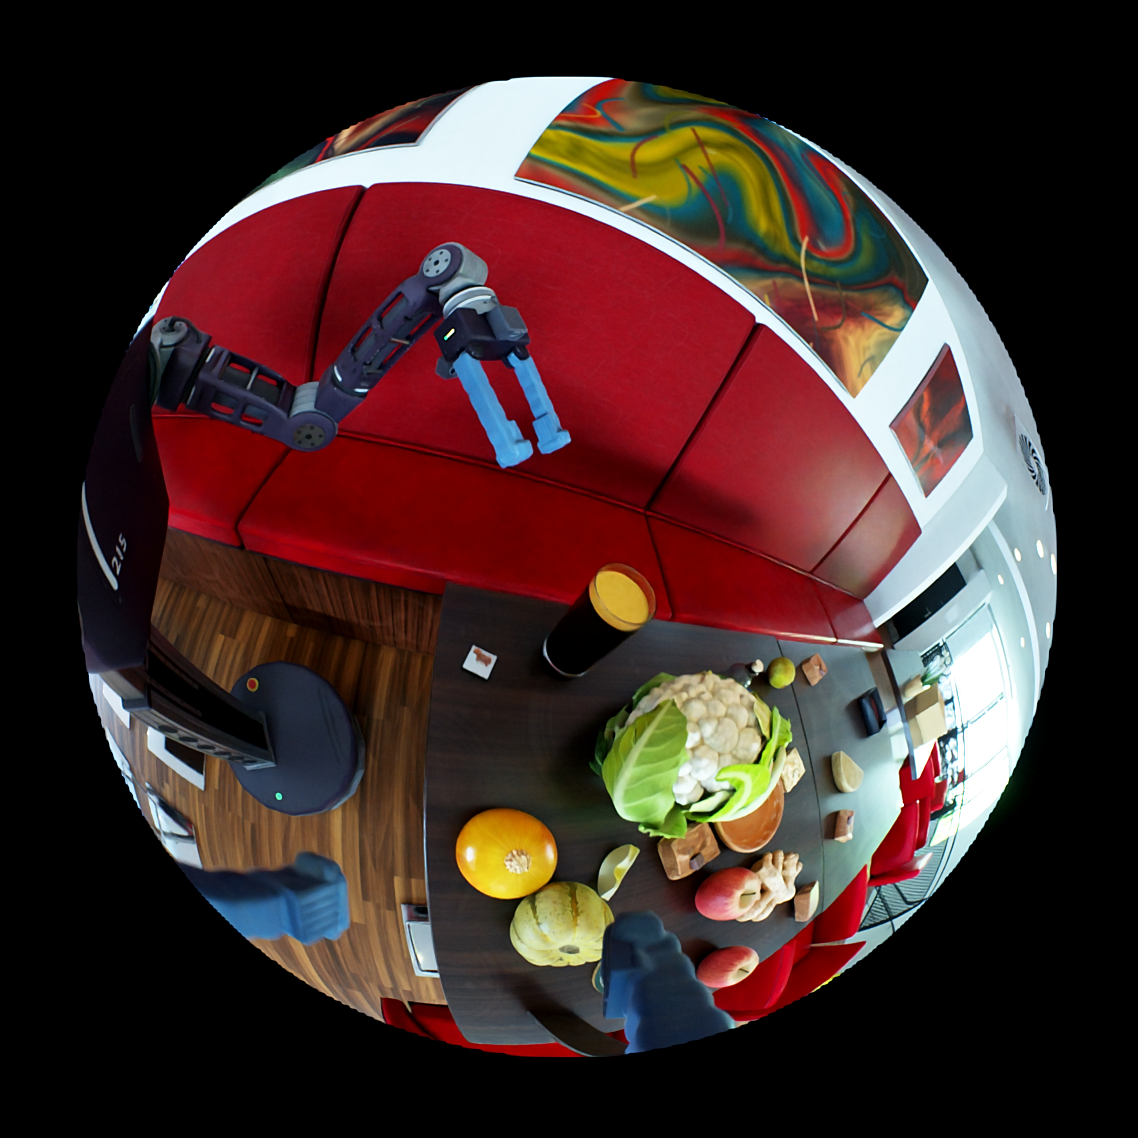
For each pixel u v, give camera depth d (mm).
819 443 1131
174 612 758
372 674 1175
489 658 341
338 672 1108
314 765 690
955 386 696
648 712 271
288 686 785
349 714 860
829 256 519
